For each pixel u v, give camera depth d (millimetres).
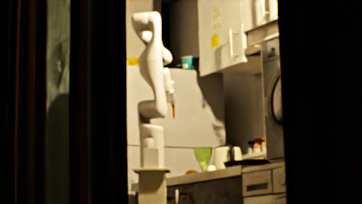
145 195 3633
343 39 1357
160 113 3712
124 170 2297
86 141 2266
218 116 4866
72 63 2344
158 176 3649
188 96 4811
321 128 1382
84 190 2237
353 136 1298
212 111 4856
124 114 2329
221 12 4662
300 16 1436
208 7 4782
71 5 2387
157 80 3731
